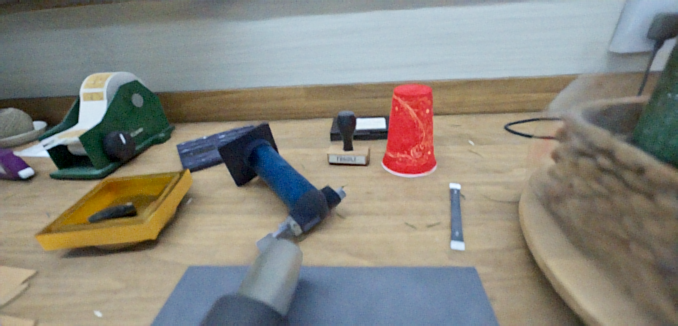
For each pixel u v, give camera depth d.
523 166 0.399
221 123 0.634
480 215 0.318
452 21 0.519
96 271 0.284
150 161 0.493
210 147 0.500
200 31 0.570
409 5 0.513
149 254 0.300
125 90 0.499
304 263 0.276
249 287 0.189
